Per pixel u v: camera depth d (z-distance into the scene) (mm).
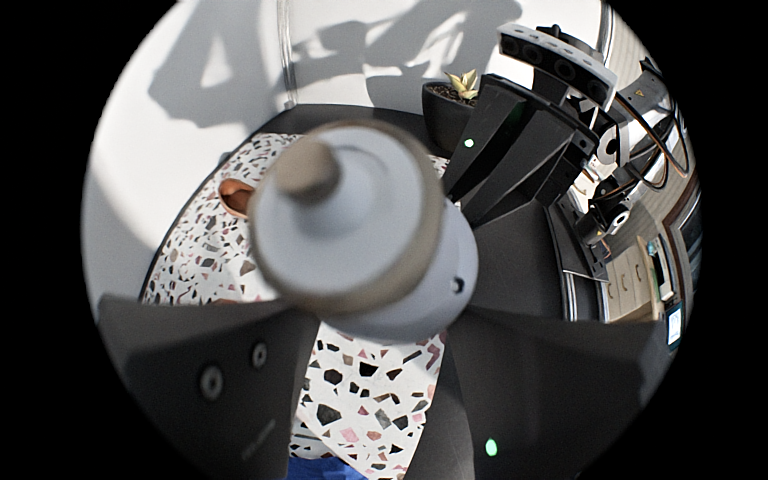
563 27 148
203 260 228
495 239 297
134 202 132
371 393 165
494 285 251
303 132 452
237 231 268
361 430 135
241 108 377
